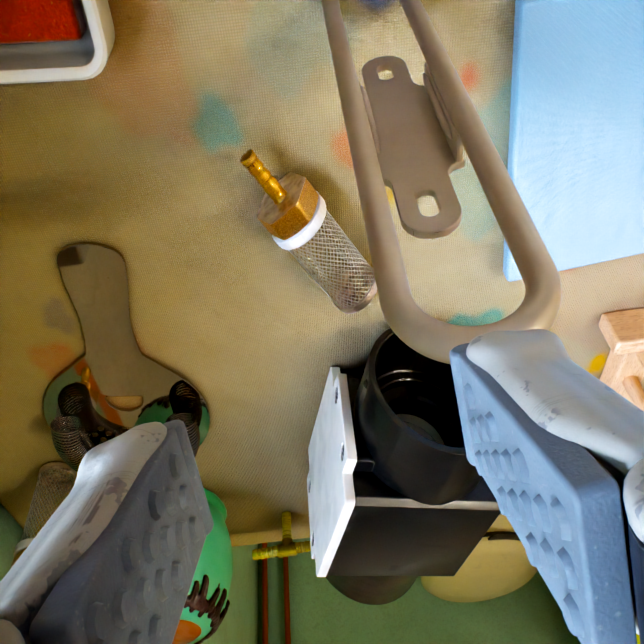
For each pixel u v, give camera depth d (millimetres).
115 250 259
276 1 199
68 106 217
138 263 267
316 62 214
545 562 51
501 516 1292
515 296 301
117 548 54
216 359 314
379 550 303
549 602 1523
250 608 1445
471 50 215
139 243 260
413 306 99
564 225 260
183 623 350
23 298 275
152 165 235
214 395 333
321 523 316
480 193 257
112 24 193
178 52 207
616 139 234
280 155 237
